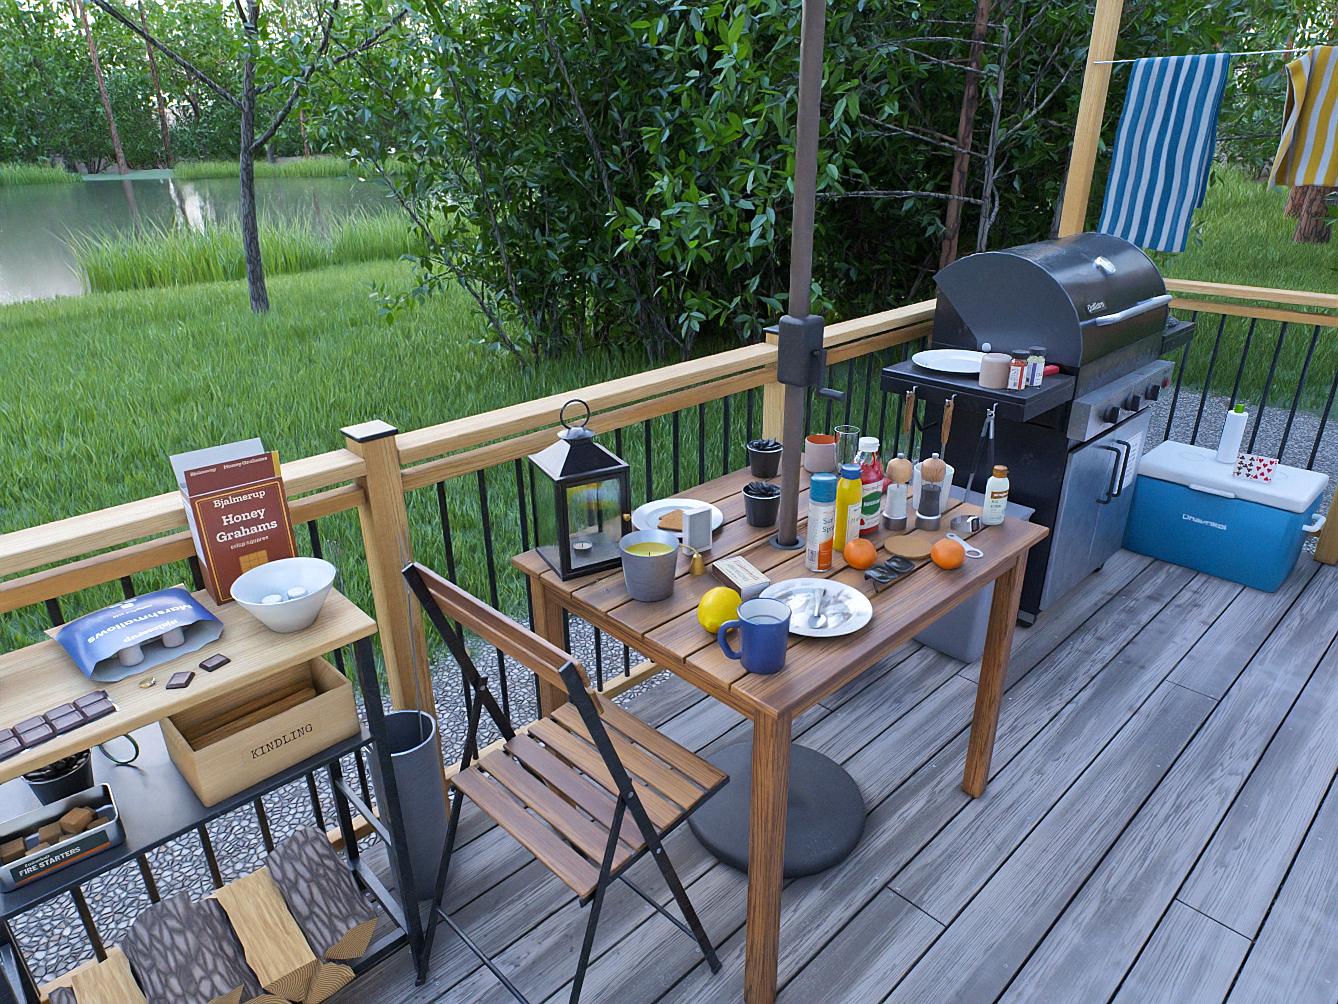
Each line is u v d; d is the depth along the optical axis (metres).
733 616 1.415
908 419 2.413
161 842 1.220
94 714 1.129
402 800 1.705
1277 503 2.859
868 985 1.631
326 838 1.704
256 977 1.475
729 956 1.693
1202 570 3.103
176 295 10.685
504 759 1.577
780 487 1.844
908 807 2.057
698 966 1.675
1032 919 1.762
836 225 5.895
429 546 3.442
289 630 1.317
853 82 3.930
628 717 1.659
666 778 1.508
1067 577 2.751
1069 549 2.686
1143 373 2.664
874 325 2.634
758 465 2.078
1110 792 2.094
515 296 5.937
